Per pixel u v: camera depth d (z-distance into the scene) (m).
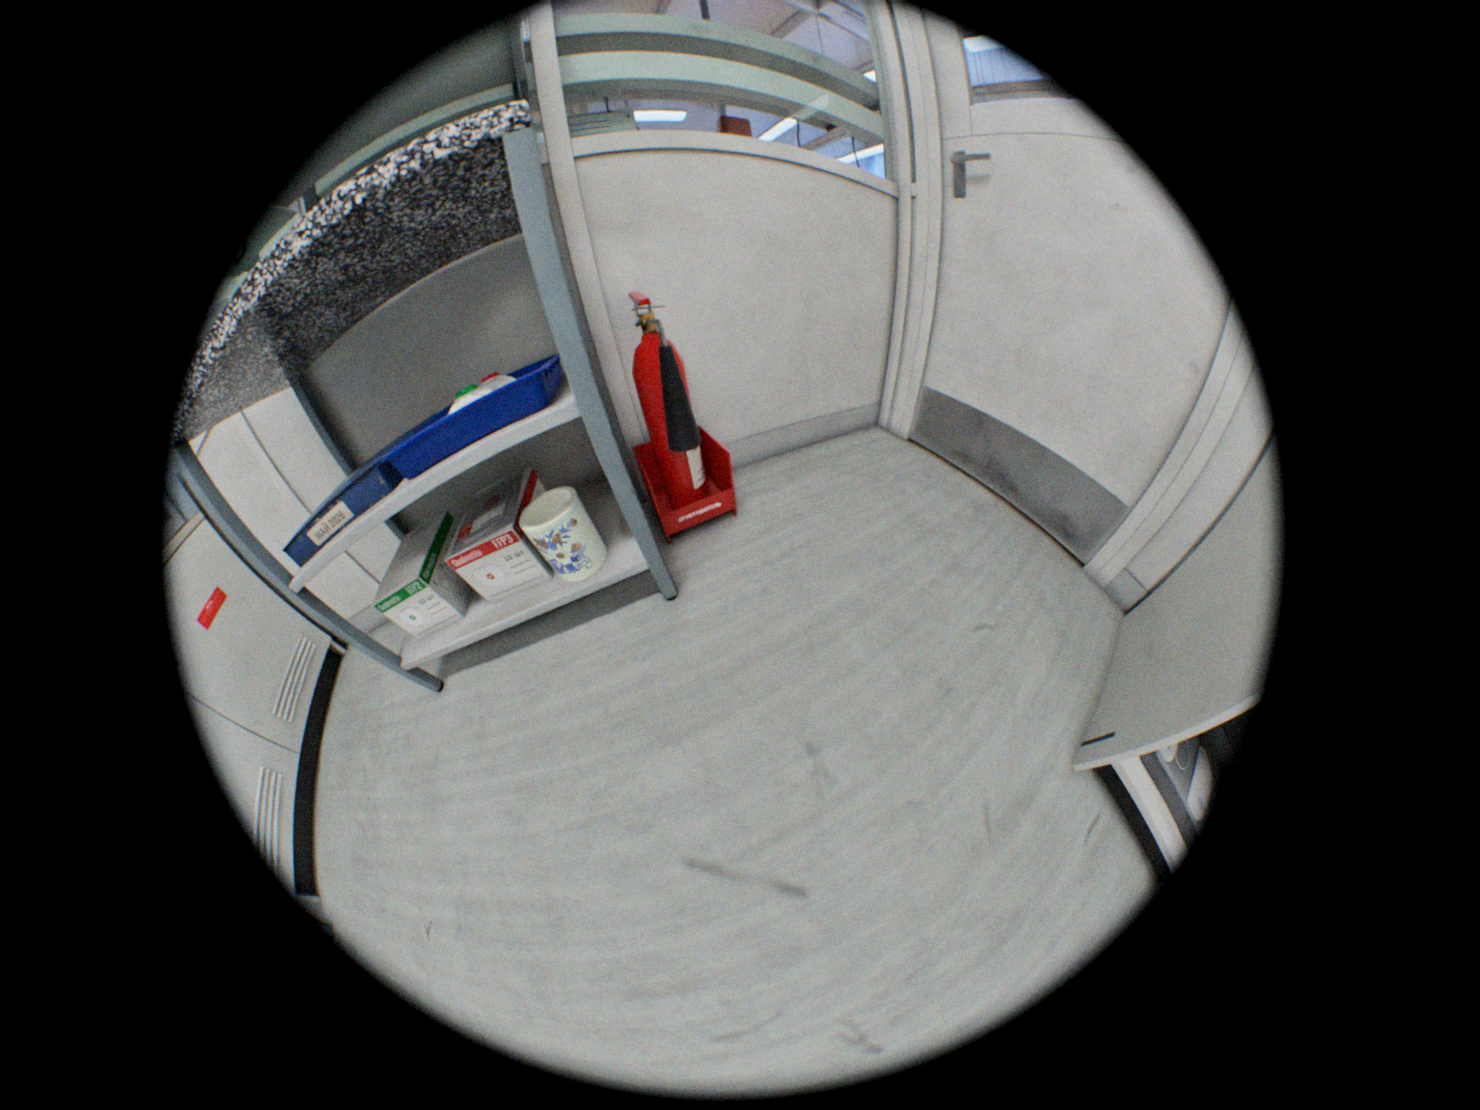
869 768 0.324
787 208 0.439
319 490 0.295
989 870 0.140
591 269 0.406
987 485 0.733
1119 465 0.293
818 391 0.875
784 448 0.967
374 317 0.219
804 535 0.687
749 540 0.697
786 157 0.327
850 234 0.524
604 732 0.408
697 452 0.653
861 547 0.638
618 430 0.688
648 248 0.426
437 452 0.246
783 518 0.738
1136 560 0.279
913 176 0.353
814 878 0.219
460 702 0.431
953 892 0.139
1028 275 0.305
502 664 0.505
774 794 0.322
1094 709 0.228
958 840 0.199
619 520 0.593
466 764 0.335
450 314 0.324
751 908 0.195
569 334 0.232
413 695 0.425
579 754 0.378
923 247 0.503
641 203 0.348
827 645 0.486
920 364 0.771
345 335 0.191
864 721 0.379
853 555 0.624
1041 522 0.572
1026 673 0.345
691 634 0.537
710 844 0.274
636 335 0.553
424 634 0.403
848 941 0.131
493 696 0.449
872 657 0.454
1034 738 0.259
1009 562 0.529
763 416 0.854
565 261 0.377
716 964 0.126
